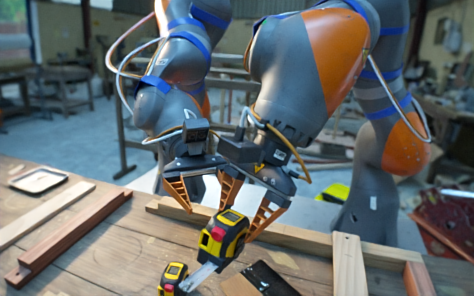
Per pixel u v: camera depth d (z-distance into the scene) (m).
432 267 0.661
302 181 2.759
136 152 3.253
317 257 0.701
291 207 1.116
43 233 0.717
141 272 0.623
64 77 4.293
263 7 11.033
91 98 4.957
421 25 5.743
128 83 8.719
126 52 10.920
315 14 0.339
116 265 0.636
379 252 0.658
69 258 0.641
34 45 3.964
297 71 0.336
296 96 0.340
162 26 0.700
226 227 0.355
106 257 0.658
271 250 0.720
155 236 0.748
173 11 0.684
